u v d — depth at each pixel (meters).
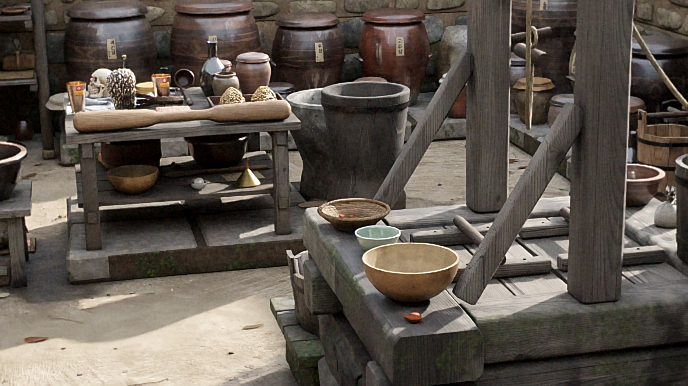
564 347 2.674
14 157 4.882
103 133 4.862
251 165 5.552
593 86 2.551
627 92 2.568
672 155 5.451
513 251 3.091
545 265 2.916
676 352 2.751
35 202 6.120
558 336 2.663
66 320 4.590
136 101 5.330
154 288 4.908
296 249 5.135
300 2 7.750
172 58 7.250
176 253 5.024
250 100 5.365
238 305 4.713
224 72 5.450
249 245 5.085
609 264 2.663
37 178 6.563
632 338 2.706
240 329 4.480
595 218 2.628
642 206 3.377
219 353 4.272
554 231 3.189
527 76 3.092
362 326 2.769
